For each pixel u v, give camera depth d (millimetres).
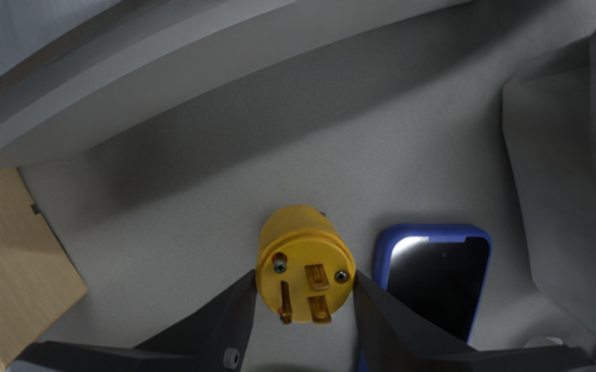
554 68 112
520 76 138
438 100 152
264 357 167
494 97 154
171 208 150
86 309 155
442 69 150
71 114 73
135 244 152
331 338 168
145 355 53
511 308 177
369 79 148
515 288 175
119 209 148
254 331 164
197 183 149
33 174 141
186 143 146
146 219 150
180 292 157
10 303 101
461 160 158
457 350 64
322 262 109
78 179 144
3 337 90
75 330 157
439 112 153
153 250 153
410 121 153
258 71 143
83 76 63
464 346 65
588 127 93
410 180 157
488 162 159
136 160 145
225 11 64
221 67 100
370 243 161
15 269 112
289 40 100
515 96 138
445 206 161
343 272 111
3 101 61
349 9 88
